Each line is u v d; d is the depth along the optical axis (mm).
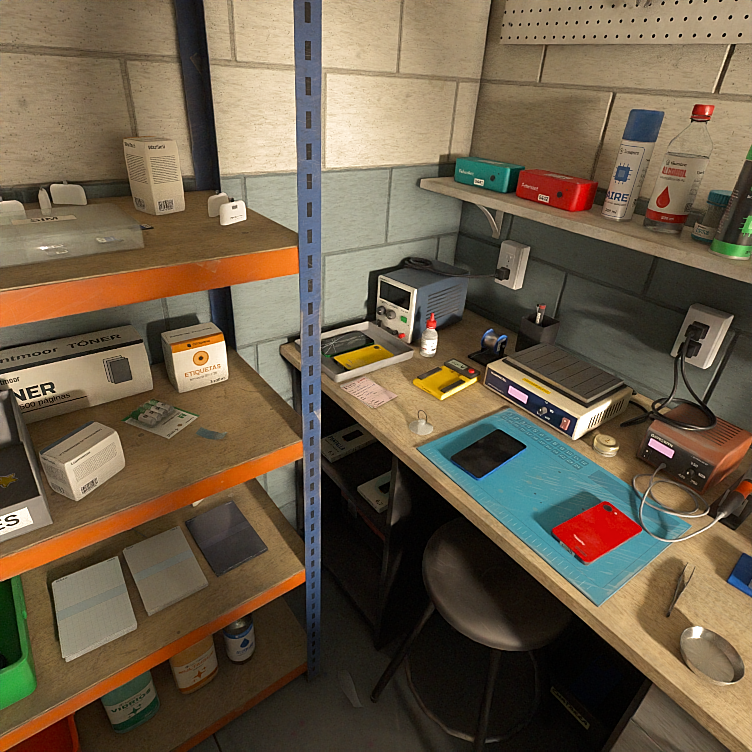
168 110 914
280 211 1136
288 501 1594
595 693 1315
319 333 817
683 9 908
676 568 757
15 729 804
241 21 922
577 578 727
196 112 937
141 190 809
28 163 827
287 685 1316
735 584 732
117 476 802
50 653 907
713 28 881
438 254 1507
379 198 1285
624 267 1144
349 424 1573
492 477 903
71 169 866
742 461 991
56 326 961
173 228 763
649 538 801
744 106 893
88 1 783
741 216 794
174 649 950
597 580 727
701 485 885
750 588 727
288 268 731
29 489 762
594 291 1219
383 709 1279
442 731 1244
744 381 1010
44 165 841
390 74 1154
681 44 944
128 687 1053
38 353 904
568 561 753
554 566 743
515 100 1251
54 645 919
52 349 919
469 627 901
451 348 1336
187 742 1113
